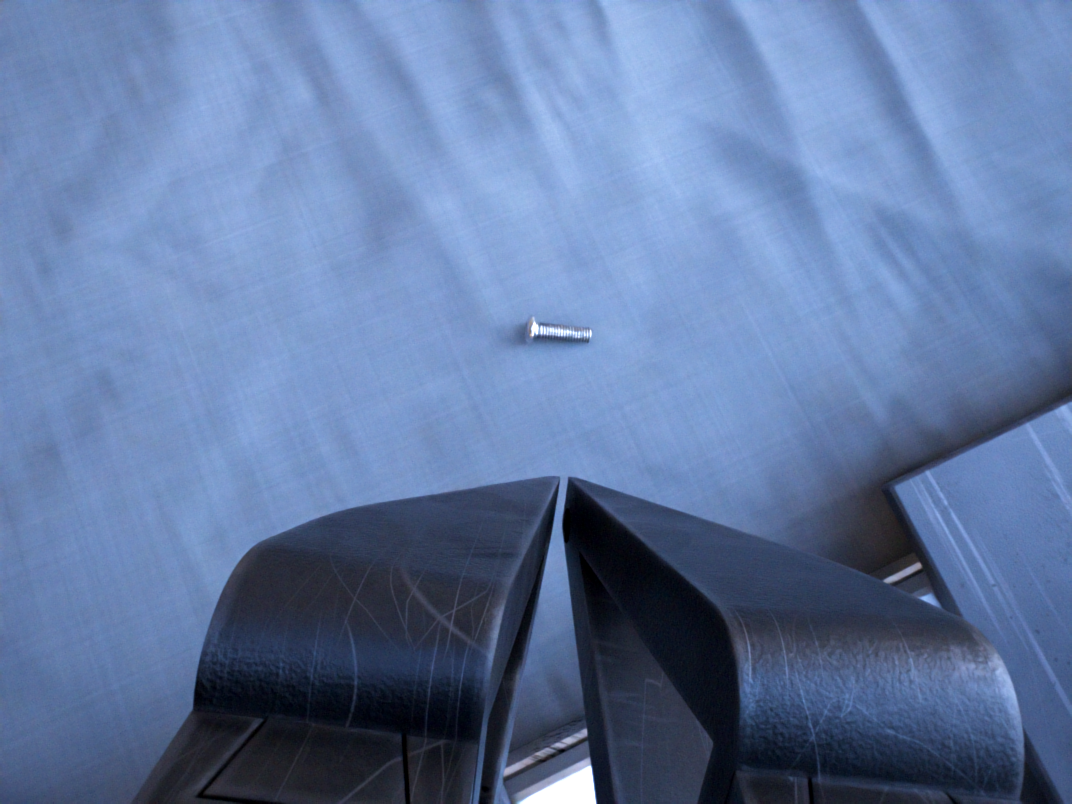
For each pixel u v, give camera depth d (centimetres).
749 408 23.6
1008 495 18.7
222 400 22.8
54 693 20.7
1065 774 17.3
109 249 23.6
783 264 24.8
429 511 7.1
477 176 24.9
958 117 26.4
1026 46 27.2
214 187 24.3
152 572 21.6
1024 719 17.5
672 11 26.7
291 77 25.3
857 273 24.8
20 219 23.7
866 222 25.3
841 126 26.0
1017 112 26.5
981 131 26.3
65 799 20.2
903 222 25.3
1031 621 18.0
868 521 23.0
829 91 26.3
